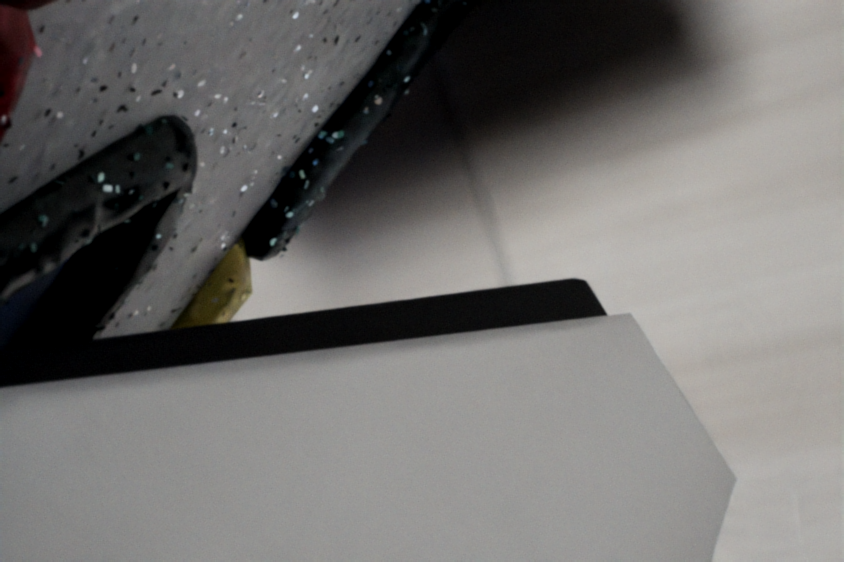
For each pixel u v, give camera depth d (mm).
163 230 69
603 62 85
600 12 85
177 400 51
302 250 98
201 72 66
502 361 64
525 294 70
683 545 66
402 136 93
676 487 68
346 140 82
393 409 58
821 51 79
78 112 60
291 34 72
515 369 65
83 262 68
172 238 74
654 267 86
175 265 77
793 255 82
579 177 87
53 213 61
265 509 51
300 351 59
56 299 68
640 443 68
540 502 61
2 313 68
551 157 88
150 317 78
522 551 58
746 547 87
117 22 58
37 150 59
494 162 90
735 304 84
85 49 57
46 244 60
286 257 99
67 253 62
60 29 55
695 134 84
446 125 91
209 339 56
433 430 59
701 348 86
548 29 87
